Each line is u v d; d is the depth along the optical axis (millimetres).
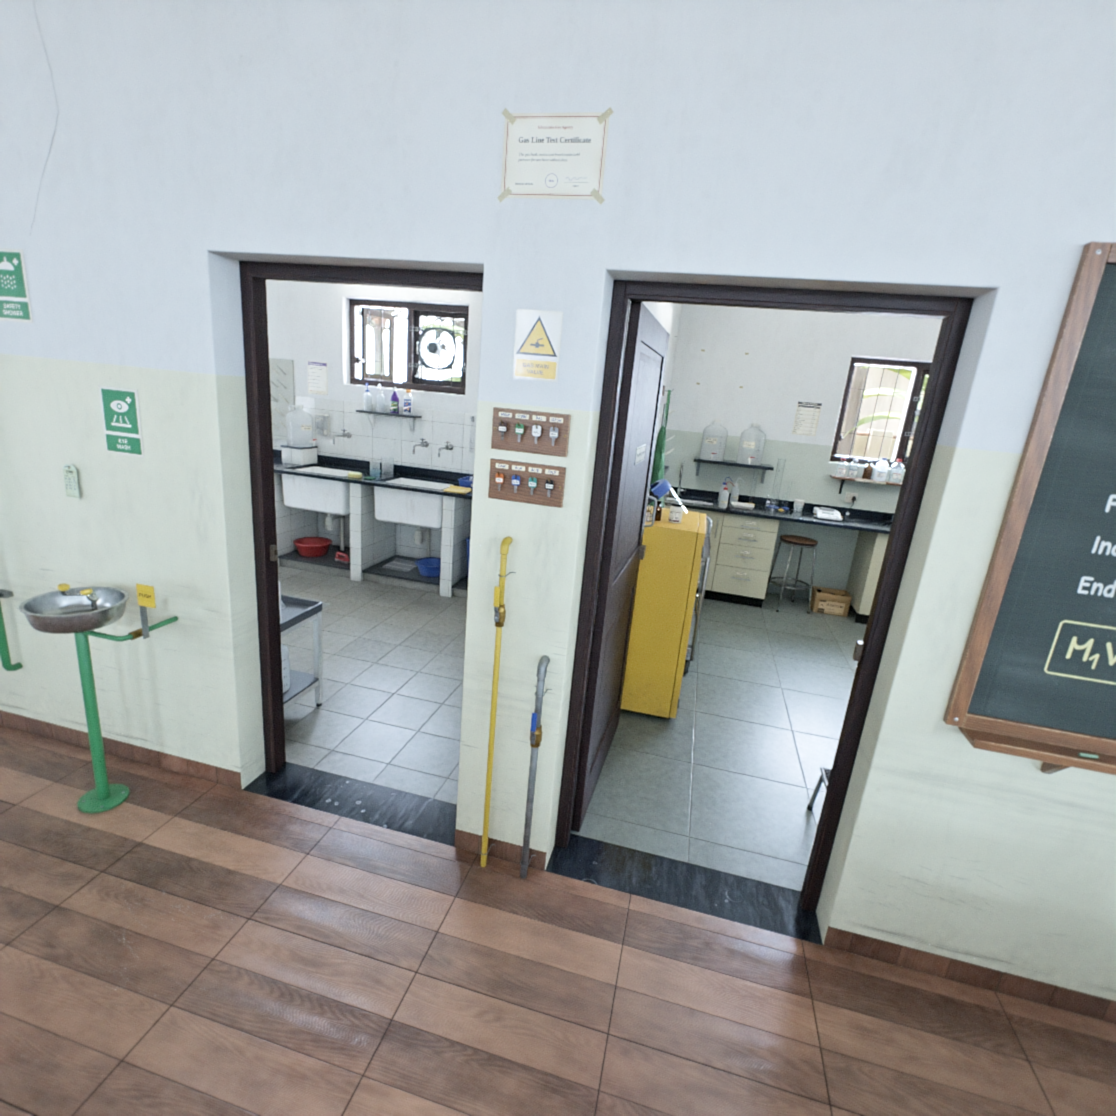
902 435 5448
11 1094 1441
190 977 1751
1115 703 1637
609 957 1935
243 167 1876
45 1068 1499
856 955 2025
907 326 5147
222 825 2336
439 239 1784
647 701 3382
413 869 2211
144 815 2350
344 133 1776
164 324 2082
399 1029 1664
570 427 1827
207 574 2305
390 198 1790
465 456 5349
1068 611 1610
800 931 2099
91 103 1947
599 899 2155
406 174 1762
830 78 1464
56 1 1891
